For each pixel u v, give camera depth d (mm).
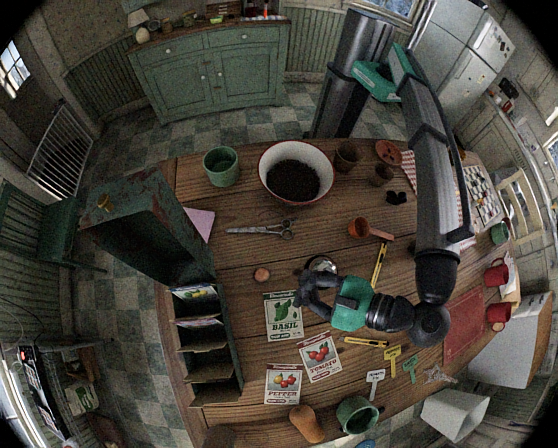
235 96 1456
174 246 348
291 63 1571
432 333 185
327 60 1544
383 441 801
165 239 319
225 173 454
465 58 675
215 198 513
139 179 176
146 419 810
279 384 379
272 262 471
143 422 795
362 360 402
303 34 1240
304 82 1821
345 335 422
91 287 1082
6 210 431
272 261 471
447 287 200
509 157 962
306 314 436
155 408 858
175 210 225
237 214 502
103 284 1101
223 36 897
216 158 507
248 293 445
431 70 1132
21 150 888
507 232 462
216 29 830
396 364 395
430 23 748
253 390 374
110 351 955
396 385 374
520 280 949
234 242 480
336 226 504
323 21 1091
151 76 1027
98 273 1121
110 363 923
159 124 1559
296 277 461
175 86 1203
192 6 777
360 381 383
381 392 370
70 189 1328
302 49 1410
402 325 220
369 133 1613
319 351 407
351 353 408
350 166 505
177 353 390
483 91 931
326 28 1167
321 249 484
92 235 175
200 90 1317
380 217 519
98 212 158
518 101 659
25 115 700
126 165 1408
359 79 671
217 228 489
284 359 401
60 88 722
